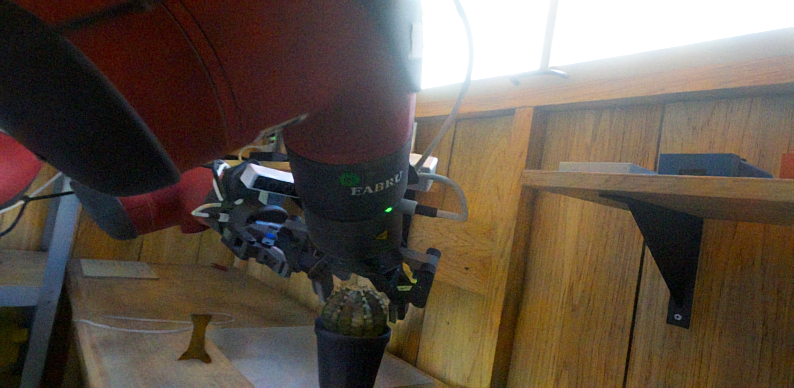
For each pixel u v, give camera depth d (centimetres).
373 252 33.1
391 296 39.0
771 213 40.9
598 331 69.2
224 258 174.8
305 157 27.1
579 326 71.6
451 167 99.4
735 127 60.1
